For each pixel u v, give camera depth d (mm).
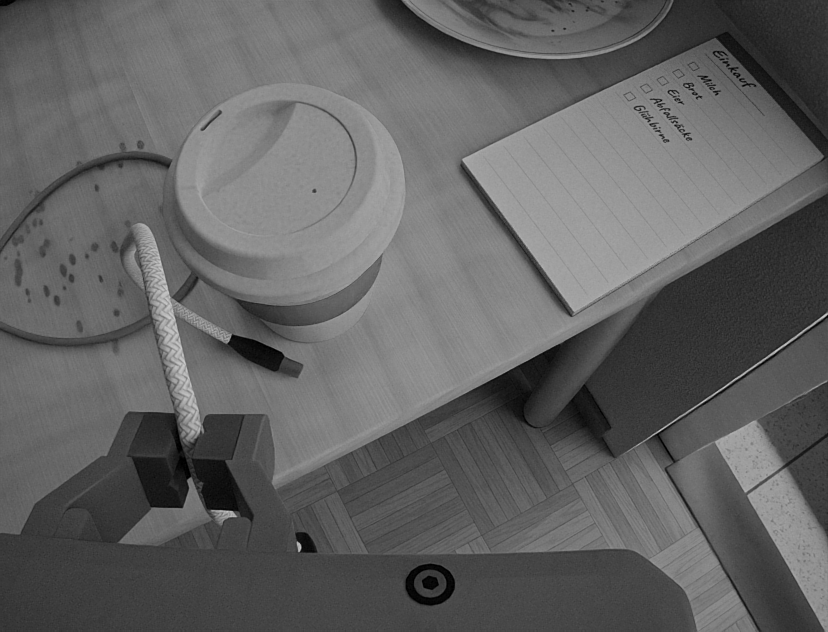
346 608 111
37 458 329
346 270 254
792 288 523
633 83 404
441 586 113
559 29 418
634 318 640
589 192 375
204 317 357
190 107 407
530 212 371
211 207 252
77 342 347
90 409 338
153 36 430
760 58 422
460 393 359
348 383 343
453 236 373
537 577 115
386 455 1076
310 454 330
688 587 992
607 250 362
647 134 390
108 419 337
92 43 429
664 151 386
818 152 387
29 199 385
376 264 297
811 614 962
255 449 154
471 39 402
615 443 1041
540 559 119
